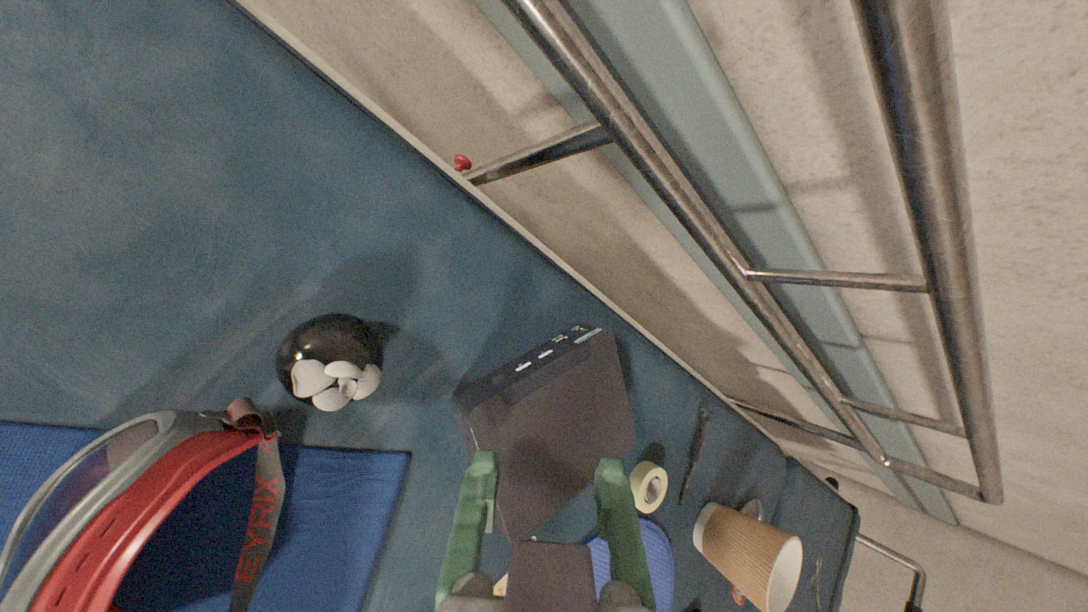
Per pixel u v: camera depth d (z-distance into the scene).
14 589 0.140
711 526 0.531
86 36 0.186
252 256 0.230
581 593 0.127
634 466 0.460
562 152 0.278
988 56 0.204
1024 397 0.468
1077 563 1.047
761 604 0.459
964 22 0.197
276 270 0.237
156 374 0.210
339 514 0.268
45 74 0.179
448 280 0.304
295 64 0.239
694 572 0.563
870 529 1.477
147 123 0.200
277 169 0.234
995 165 0.250
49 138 0.181
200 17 0.209
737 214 0.387
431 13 0.374
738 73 0.279
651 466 0.456
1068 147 0.223
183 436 0.175
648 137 0.233
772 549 0.468
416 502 0.303
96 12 0.187
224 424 0.203
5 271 0.177
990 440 0.366
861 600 1.401
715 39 0.265
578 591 0.127
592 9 0.265
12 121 0.175
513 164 0.333
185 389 0.217
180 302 0.213
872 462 1.056
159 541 0.215
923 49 0.125
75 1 0.183
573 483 0.344
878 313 0.459
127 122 0.196
